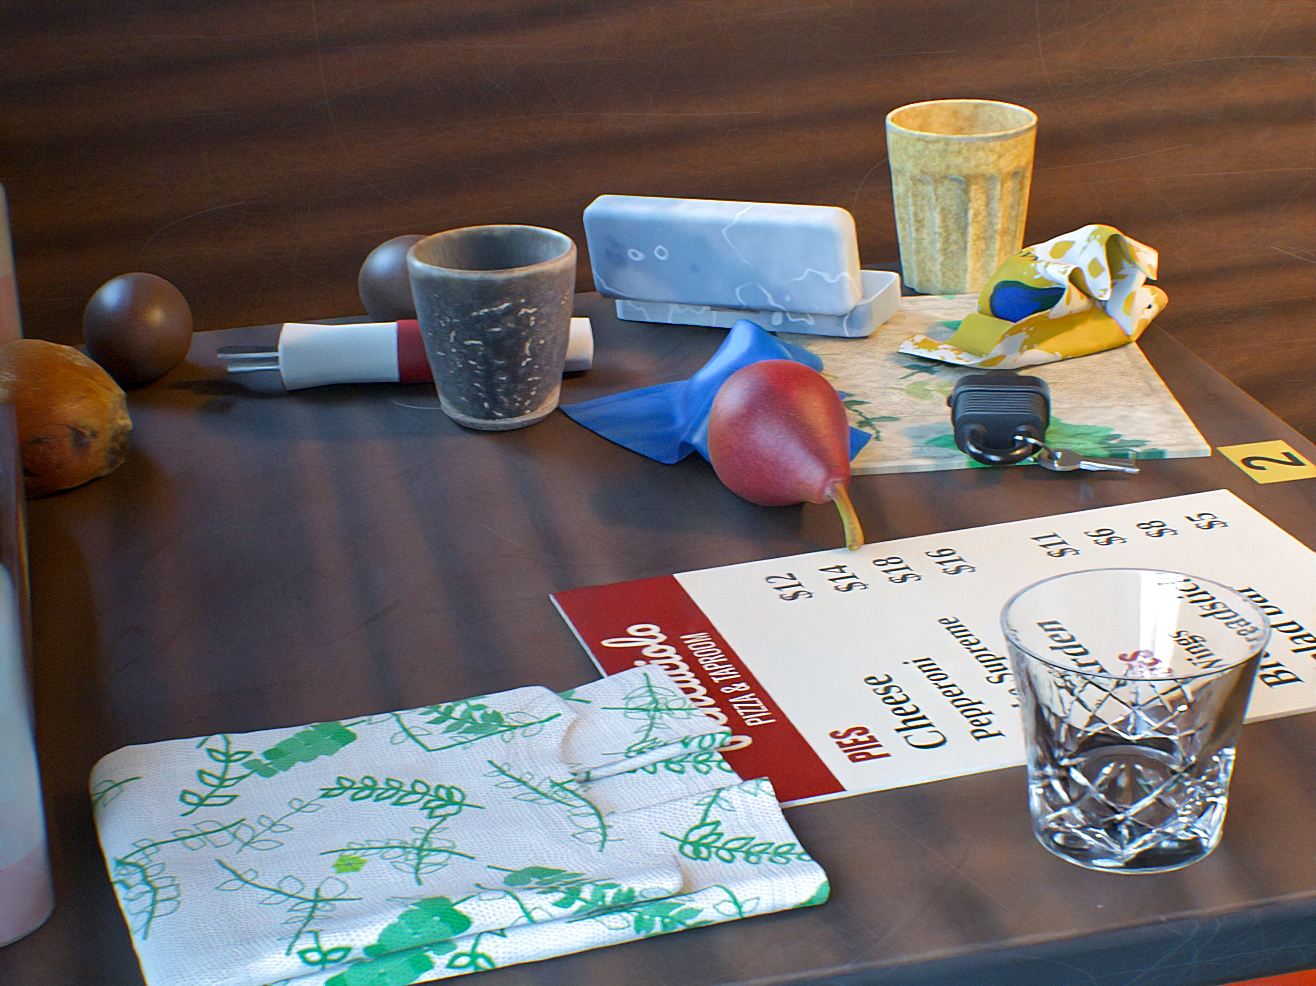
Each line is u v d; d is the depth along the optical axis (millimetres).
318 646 1122
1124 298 1437
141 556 1219
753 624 1123
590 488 1280
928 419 1343
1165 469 1280
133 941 905
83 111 1687
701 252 1450
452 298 1315
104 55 1677
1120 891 915
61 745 1043
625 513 1249
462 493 1279
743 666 1085
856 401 1370
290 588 1180
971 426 1281
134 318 1405
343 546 1222
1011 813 969
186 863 923
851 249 1420
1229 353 1943
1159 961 902
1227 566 1164
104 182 1706
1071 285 1381
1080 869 930
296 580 1188
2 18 1654
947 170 1499
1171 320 1922
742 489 1230
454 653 1112
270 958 858
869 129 1815
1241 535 1195
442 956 874
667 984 870
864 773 996
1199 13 1840
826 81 1795
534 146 1764
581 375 1433
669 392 1399
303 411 1394
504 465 1312
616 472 1298
